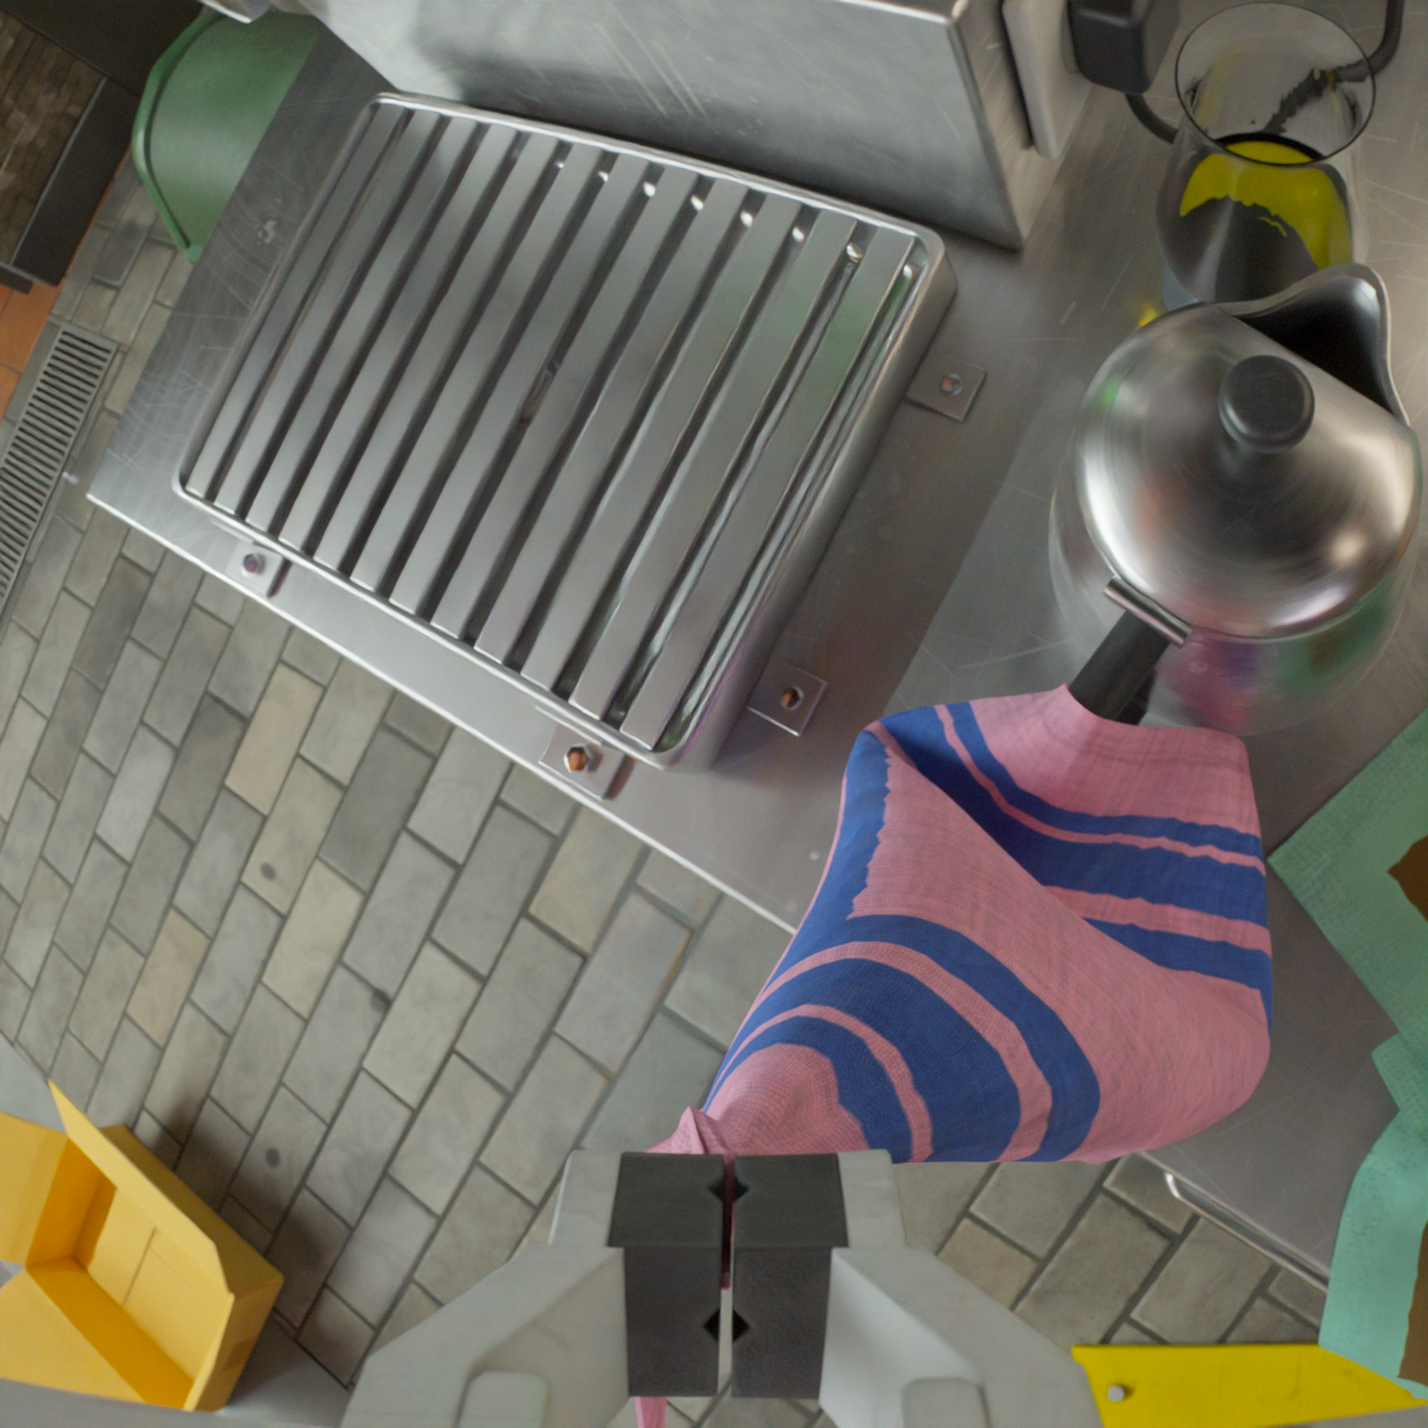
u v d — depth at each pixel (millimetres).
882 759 300
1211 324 256
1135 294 371
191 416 588
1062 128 340
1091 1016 186
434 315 512
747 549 406
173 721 1796
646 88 411
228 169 981
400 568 511
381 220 497
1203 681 292
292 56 929
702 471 416
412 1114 1546
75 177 1939
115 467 615
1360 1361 317
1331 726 336
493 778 1513
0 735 2014
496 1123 1485
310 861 1649
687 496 418
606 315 438
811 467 425
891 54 302
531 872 1480
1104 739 284
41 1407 68
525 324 488
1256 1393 1015
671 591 449
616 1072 1408
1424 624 321
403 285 522
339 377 500
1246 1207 339
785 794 428
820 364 396
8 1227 1731
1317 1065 332
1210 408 252
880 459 416
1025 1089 158
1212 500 252
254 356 526
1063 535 312
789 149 406
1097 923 329
